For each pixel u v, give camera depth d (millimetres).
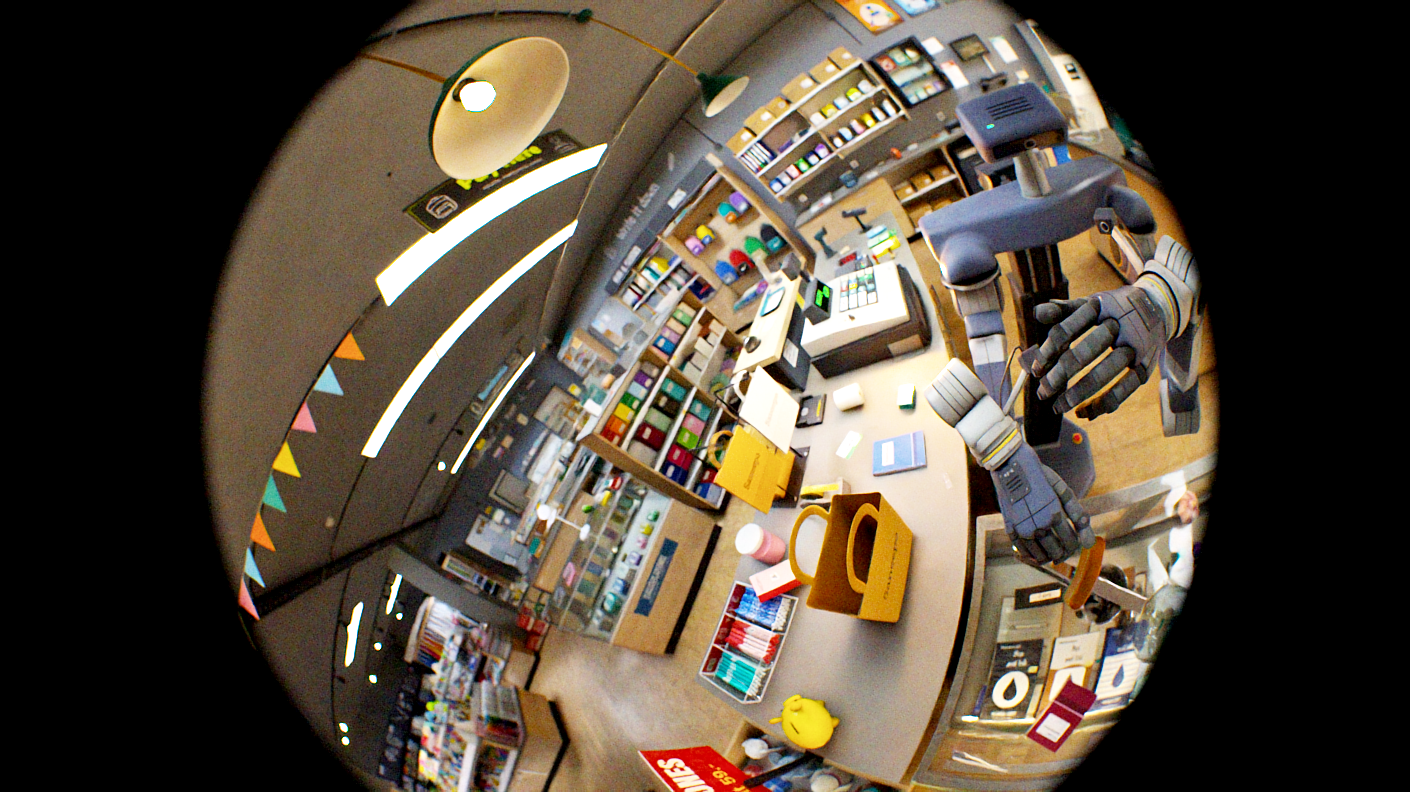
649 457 2197
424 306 1400
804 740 295
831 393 997
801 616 591
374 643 1646
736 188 2828
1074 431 549
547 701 2167
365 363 1004
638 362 2445
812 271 3390
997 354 351
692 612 1956
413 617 3718
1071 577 152
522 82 213
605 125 1620
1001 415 212
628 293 5021
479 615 3115
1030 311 409
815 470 857
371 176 343
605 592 1989
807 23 954
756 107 2069
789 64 1486
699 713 1266
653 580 1861
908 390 708
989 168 261
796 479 891
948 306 1698
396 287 976
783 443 818
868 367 918
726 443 2703
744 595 723
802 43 1205
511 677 2739
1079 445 511
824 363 998
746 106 2087
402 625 3392
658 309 2639
